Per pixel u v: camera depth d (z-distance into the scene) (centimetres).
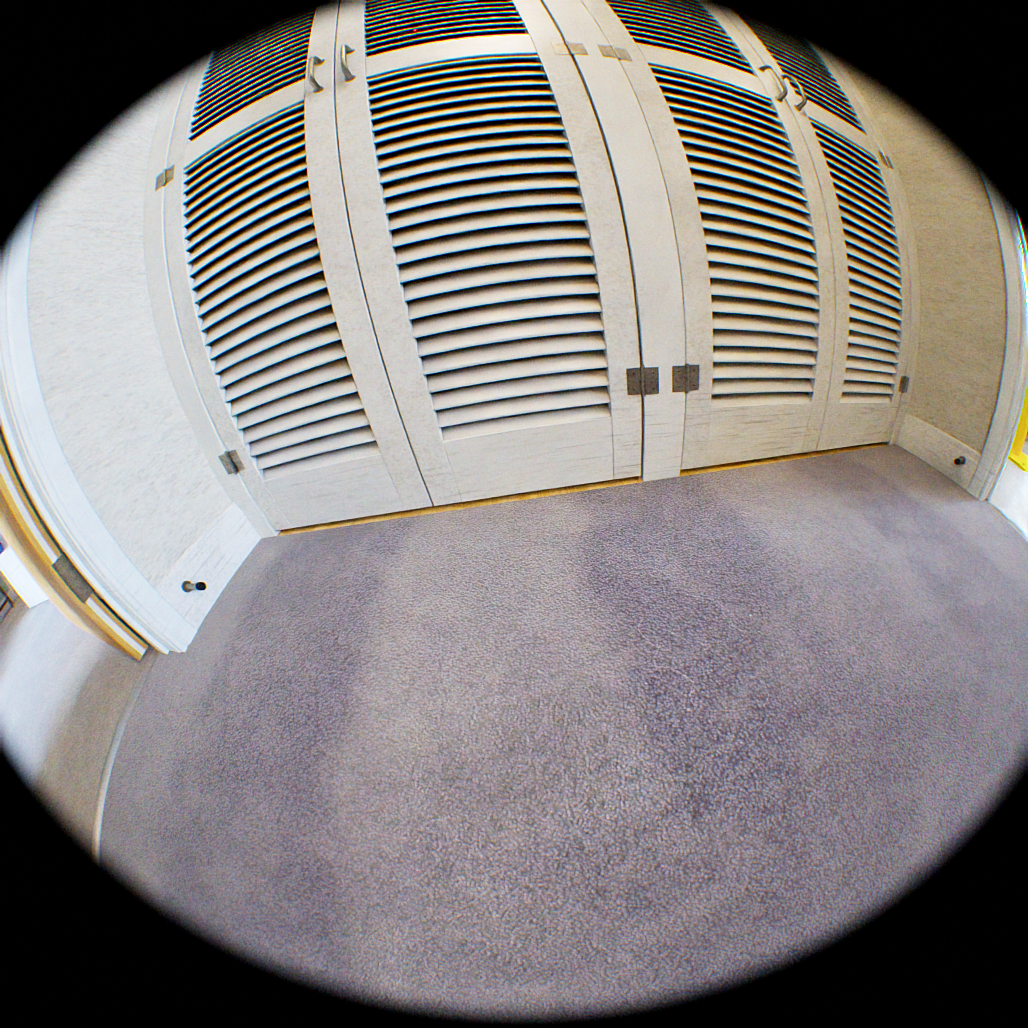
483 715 28.2
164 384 38.2
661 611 36.5
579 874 12.0
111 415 26.3
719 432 57.5
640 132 22.8
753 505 50.6
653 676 29.3
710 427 56.8
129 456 31.1
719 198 30.3
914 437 52.3
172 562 39.0
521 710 28.4
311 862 10.8
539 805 19.0
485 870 12.9
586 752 23.3
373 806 18.6
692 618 34.6
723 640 30.9
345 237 33.1
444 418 54.0
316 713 28.2
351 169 25.2
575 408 55.3
